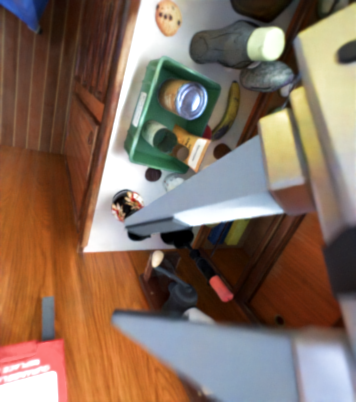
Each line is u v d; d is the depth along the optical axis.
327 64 0.059
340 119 0.052
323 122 0.055
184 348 0.075
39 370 0.368
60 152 1.390
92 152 0.628
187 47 0.548
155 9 0.484
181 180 0.670
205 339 0.072
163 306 0.596
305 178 0.068
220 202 0.086
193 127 0.612
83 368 0.433
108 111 0.510
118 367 0.454
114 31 0.521
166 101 0.528
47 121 1.283
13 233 0.687
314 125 0.075
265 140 0.079
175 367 0.075
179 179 0.669
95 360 0.452
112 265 0.699
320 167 0.069
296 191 0.073
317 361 0.051
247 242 1.036
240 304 0.675
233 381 0.063
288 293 0.596
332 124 0.053
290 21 0.629
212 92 0.565
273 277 0.636
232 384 0.063
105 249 0.740
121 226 0.722
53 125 1.305
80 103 0.885
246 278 0.669
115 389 0.420
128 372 0.452
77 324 0.504
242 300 0.671
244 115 0.717
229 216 0.099
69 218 0.843
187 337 0.076
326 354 0.051
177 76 0.566
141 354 0.491
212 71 0.603
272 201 0.083
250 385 0.060
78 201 0.783
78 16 1.125
